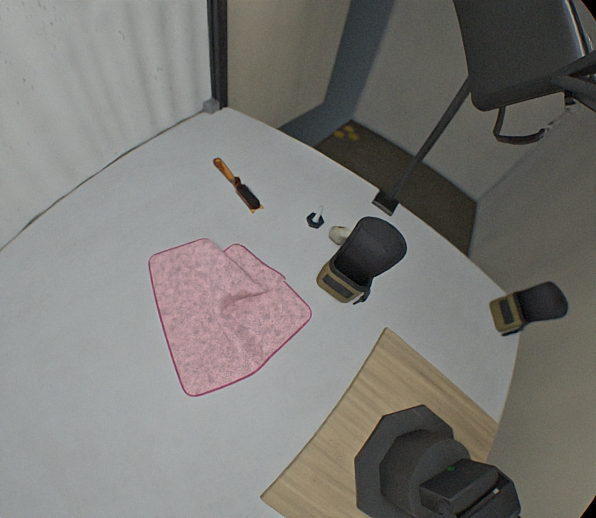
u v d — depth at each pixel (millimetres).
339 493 253
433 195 1604
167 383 344
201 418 321
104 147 536
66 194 530
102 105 459
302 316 395
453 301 408
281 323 389
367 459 269
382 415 307
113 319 390
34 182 443
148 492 261
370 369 344
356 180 561
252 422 319
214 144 613
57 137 425
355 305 408
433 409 303
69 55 326
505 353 345
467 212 1542
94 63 376
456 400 305
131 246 460
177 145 611
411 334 379
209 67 597
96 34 334
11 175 387
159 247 459
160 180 546
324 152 1763
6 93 283
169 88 558
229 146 609
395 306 406
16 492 226
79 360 352
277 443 303
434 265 449
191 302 404
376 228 317
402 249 297
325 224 492
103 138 517
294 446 300
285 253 457
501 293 414
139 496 256
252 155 592
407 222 503
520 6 72
